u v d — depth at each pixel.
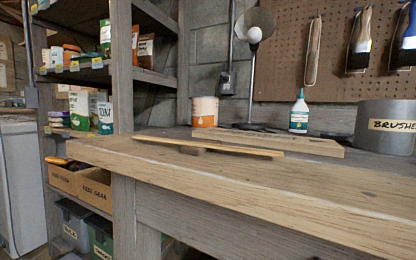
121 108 0.624
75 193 0.852
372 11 0.615
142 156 0.266
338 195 0.165
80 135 0.752
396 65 0.570
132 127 0.675
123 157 0.278
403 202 0.157
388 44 0.604
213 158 0.270
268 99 0.806
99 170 0.912
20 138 0.951
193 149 0.280
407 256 0.132
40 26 0.902
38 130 0.947
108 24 0.679
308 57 0.717
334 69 0.681
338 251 0.205
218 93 0.947
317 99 0.717
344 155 0.324
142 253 0.405
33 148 1.004
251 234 0.254
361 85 0.648
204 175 0.210
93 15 0.840
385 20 0.602
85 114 0.818
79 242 0.933
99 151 0.307
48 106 0.962
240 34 0.654
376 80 0.628
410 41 0.546
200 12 0.951
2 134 0.896
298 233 0.223
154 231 0.436
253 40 0.603
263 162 0.260
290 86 0.758
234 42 0.880
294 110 0.640
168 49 1.049
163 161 0.246
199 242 0.300
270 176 0.206
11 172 0.932
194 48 0.988
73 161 0.993
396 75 0.603
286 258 0.234
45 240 1.095
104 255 0.824
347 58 0.659
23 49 1.976
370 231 0.141
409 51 0.549
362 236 0.143
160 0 1.067
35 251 1.078
